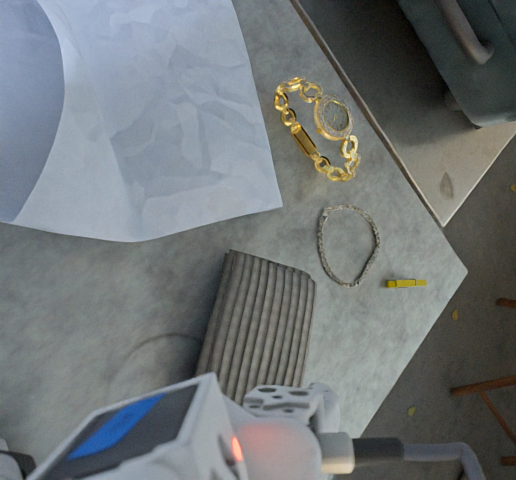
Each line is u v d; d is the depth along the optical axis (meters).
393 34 0.515
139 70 0.268
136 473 0.065
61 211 0.211
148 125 0.268
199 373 0.250
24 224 0.204
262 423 0.112
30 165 0.240
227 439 0.097
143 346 0.256
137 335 0.255
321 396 0.141
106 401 0.242
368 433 1.389
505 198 1.939
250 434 0.111
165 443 0.072
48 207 0.205
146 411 0.091
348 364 0.325
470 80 0.472
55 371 0.232
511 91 0.448
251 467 0.111
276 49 0.336
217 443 0.086
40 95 0.248
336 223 0.340
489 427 1.666
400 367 0.349
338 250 0.337
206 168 0.270
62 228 0.217
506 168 1.977
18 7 0.249
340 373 0.320
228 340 0.256
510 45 0.421
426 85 0.531
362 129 0.368
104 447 0.078
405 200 0.381
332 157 0.348
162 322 0.263
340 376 0.320
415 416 1.494
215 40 0.286
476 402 1.652
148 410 0.093
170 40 0.274
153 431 0.079
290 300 0.278
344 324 0.329
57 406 0.230
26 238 0.235
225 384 0.252
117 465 0.071
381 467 1.394
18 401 0.222
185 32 0.279
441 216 0.509
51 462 0.080
